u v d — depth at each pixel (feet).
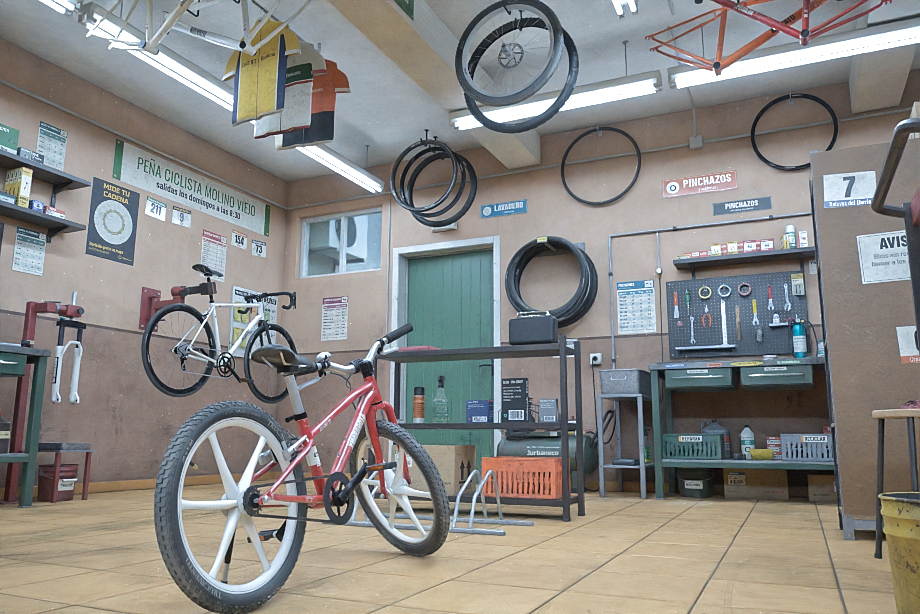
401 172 22.173
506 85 17.418
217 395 20.392
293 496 5.855
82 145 16.982
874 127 16.694
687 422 17.350
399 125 19.684
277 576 5.737
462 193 21.118
